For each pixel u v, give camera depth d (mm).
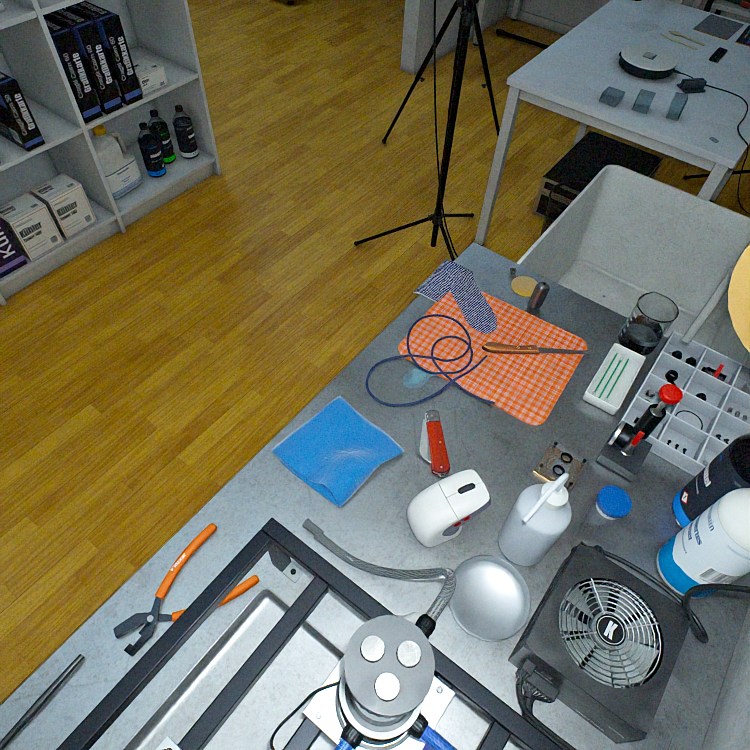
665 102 1941
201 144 2768
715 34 2284
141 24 2473
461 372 1014
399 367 1018
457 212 2741
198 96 2546
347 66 3590
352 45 3769
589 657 696
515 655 705
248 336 2222
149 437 1935
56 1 1888
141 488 1823
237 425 1977
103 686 701
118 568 1669
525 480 892
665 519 862
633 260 1630
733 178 3005
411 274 2468
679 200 1458
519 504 732
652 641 696
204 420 1984
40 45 1956
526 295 1135
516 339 1066
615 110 1895
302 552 679
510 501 870
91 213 2396
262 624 748
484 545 827
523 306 1121
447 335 1066
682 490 850
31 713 673
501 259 1202
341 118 3214
